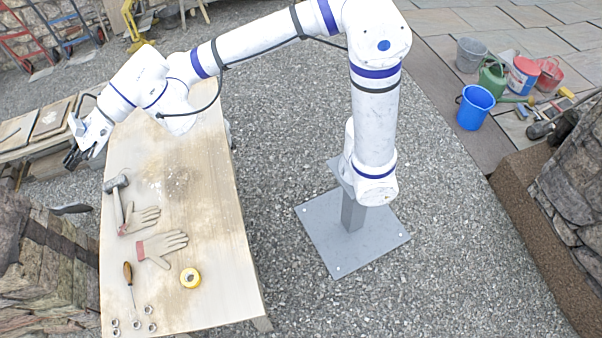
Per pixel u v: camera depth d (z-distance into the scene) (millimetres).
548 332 1368
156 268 1010
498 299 1529
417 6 3492
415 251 1758
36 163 2133
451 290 1600
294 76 2728
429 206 1925
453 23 3270
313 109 2471
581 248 1270
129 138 1387
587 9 3696
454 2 3631
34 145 1853
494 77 2287
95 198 2076
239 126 2399
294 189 2052
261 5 3632
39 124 1892
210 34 3283
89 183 2164
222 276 993
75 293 1304
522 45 3041
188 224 1111
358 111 846
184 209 1148
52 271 1185
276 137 2326
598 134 1070
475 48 2664
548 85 2449
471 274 1641
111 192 1194
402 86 2599
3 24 3090
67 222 1436
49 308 1238
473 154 2143
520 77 2376
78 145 704
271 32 776
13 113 2836
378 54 649
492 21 3351
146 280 983
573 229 1309
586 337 1304
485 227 1807
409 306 1575
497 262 1662
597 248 1183
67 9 3204
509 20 3402
